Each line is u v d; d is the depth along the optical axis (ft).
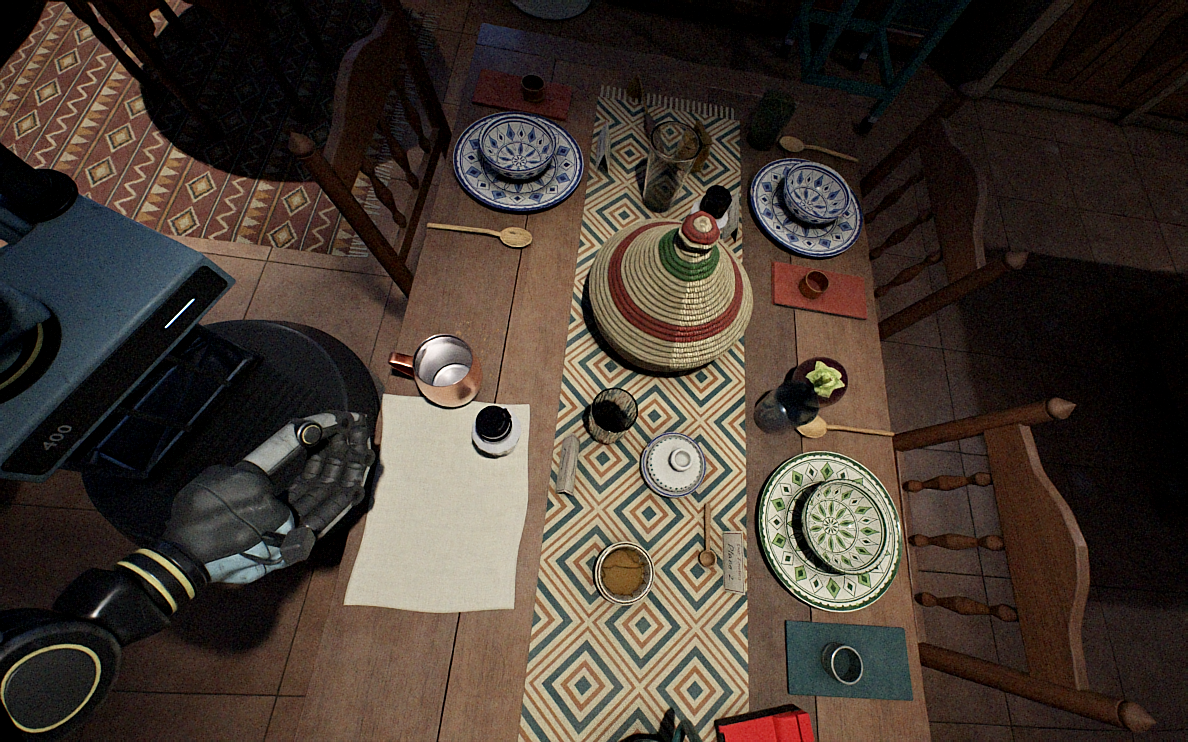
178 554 1.258
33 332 1.984
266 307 4.885
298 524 1.556
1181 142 7.933
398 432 2.318
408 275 3.174
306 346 3.823
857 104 7.163
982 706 4.557
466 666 2.037
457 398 2.190
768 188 3.094
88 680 1.053
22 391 1.903
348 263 5.170
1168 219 7.241
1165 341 5.697
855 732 2.159
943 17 5.457
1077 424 5.782
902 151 3.336
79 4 4.471
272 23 6.040
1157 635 5.035
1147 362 6.252
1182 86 7.134
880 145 6.937
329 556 4.217
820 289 2.918
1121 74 7.076
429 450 2.311
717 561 2.320
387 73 2.702
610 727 2.030
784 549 2.332
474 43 6.504
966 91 2.895
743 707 2.124
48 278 2.065
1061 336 6.207
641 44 6.952
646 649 2.148
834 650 2.157
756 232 3.033
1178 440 5.905
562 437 2.418
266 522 1.377
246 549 1.332
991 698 4.592
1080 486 5.502
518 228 2.747
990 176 7.035
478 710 1.991
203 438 3.495
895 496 2.566
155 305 2.107
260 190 5.297
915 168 6.877
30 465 1.941
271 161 5.437
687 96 3.353
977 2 7.518
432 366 2.366
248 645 3.926
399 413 2.348
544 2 6.793
